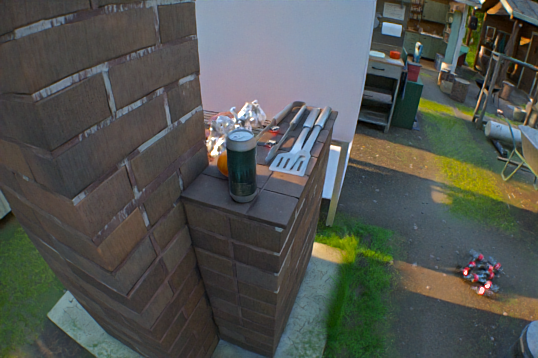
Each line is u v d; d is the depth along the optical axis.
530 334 0.969
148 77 0.483
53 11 0.258
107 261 0.482
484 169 2.715
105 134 0.422
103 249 0.467
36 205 0.491
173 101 0.579
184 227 0.750
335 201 1.820
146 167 0.547
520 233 1.904
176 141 0.626
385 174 2.544
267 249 0.686
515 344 1.061
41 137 0.316
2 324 1.114
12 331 1.096
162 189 0.619
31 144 0.342
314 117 1.043
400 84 2.999
